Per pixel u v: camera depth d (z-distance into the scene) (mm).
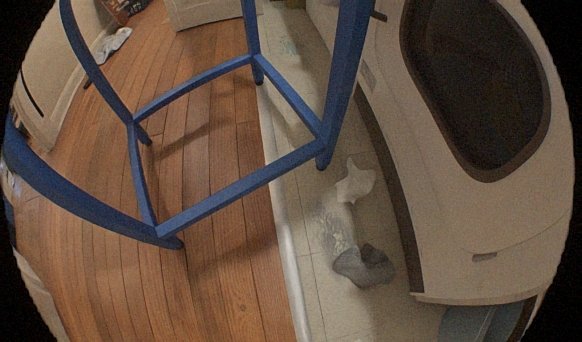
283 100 676
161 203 550
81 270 434
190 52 823
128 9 1177
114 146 635
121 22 1110
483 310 228
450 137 230
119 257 477
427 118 274
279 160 443
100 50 909
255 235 518
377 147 563
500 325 195
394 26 277
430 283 334
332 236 512
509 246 123
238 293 460
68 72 726
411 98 303
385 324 409
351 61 261
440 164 261
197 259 492
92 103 761
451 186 240
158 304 432
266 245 508
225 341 403
